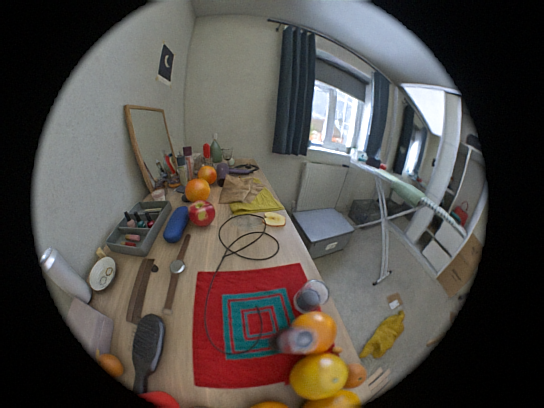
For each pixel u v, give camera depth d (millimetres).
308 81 847
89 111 108
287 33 519
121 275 180
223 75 791
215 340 134
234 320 173
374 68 660
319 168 1332
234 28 496
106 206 263
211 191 594
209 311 181
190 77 732
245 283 244
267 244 346
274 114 1062
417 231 960
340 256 1143
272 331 158
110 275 159
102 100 140
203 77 763
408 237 1105
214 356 107
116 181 315
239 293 223
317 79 976
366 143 1235
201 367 83
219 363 97
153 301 165
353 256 1126
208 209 360
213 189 613
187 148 581
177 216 355
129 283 174
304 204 1545
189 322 153
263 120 1080
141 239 294
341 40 539
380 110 955
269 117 1072
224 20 411
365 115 1222
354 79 952
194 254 294
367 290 762
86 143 141
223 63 721
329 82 994
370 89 960
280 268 281
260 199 550
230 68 762
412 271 753
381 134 1117
